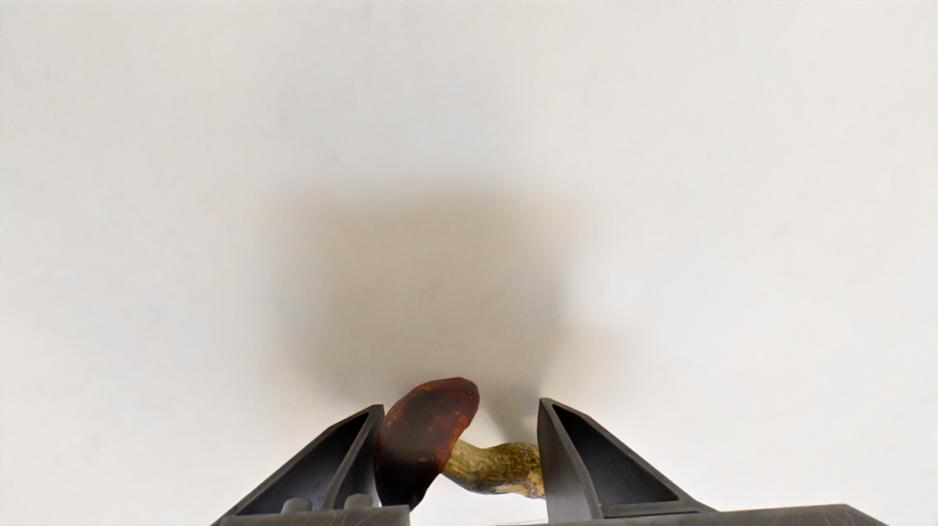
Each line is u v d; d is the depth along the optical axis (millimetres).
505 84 87
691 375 121
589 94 90
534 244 101
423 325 107
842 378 127
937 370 130
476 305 106
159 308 99
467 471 97
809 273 112
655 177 98
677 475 136
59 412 106
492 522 136
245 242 95
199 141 86
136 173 87
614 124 93
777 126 96
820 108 96
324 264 98
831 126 97
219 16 78
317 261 98
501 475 102
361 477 86
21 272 92
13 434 107
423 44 83
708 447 133
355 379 111
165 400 108
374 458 90
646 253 105
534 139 92
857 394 130
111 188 88
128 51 79
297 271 98
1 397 103
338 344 107
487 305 106
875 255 112
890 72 94
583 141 93
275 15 79
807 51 91
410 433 86
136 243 92
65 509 118
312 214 94
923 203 107
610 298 109
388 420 92
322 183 91
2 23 76
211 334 102
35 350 100
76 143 84
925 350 126
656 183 99
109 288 96
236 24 79
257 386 109
